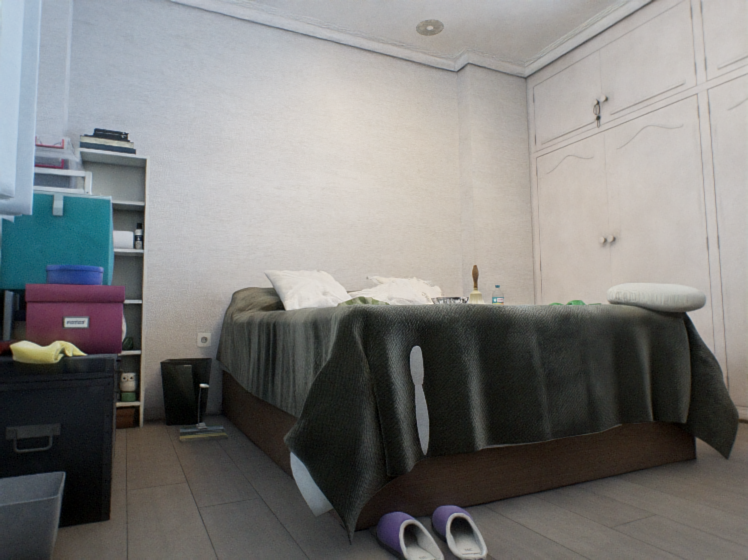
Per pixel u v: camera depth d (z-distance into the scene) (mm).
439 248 3833
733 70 2708
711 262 2783
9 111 1077
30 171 1258
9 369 1336
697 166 2866
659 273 3056
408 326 1423
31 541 1122
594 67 3527
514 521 1382
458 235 3921
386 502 1369
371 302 1695
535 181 4015
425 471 1429
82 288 1558
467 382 1457
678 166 2966
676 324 1922
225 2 3173
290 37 3433
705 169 2825
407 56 3770
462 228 3920
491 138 3937
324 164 3470
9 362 1338
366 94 3660
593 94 3529
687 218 2910
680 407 1823
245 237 3191
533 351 1603
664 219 3036
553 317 1675
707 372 1912
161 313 2940
